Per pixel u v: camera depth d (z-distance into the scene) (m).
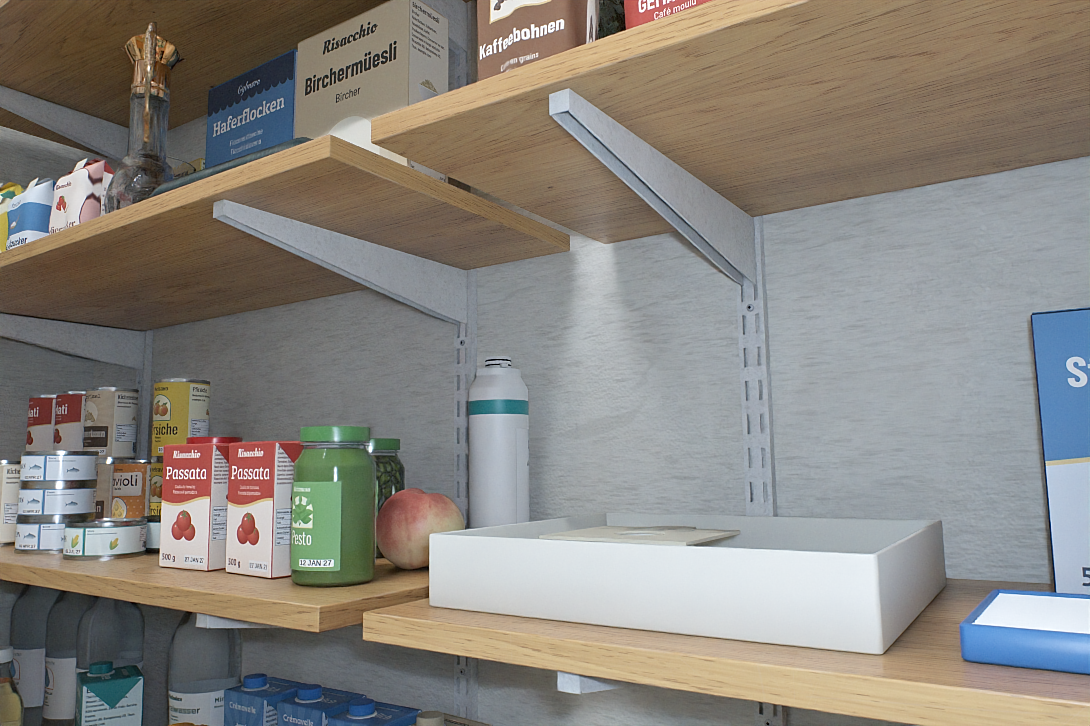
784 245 0.774
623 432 0.852
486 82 0.529
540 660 0.461
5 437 1.355
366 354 1.082
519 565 0.522
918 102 0.530
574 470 0.881
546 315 0.923
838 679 0.370
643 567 0.475
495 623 0.498
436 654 0.963
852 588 0.410
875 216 0.729
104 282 1.011
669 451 0.820
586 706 0.843
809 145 0.602
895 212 0.719
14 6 1.009
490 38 0.617
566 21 0.582
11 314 1.205
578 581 0.497
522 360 0.936
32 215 1.031
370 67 0.913
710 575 0.452
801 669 0.380
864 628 0.405
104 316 1.238
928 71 0.487
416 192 0.695
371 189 0.686
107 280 1.001
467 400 0.960
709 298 0.812
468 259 0.926
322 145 0.617
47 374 1.420
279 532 0.714
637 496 0.835
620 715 0.820
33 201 1.034
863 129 0.573
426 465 1.002
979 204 0.681
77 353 1.282
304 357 1.154
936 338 0.690
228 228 0.791
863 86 0.507
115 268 0.941
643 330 0.851
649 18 0.541
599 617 0.487
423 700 0.967
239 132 1.059
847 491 0.719
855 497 0.714
